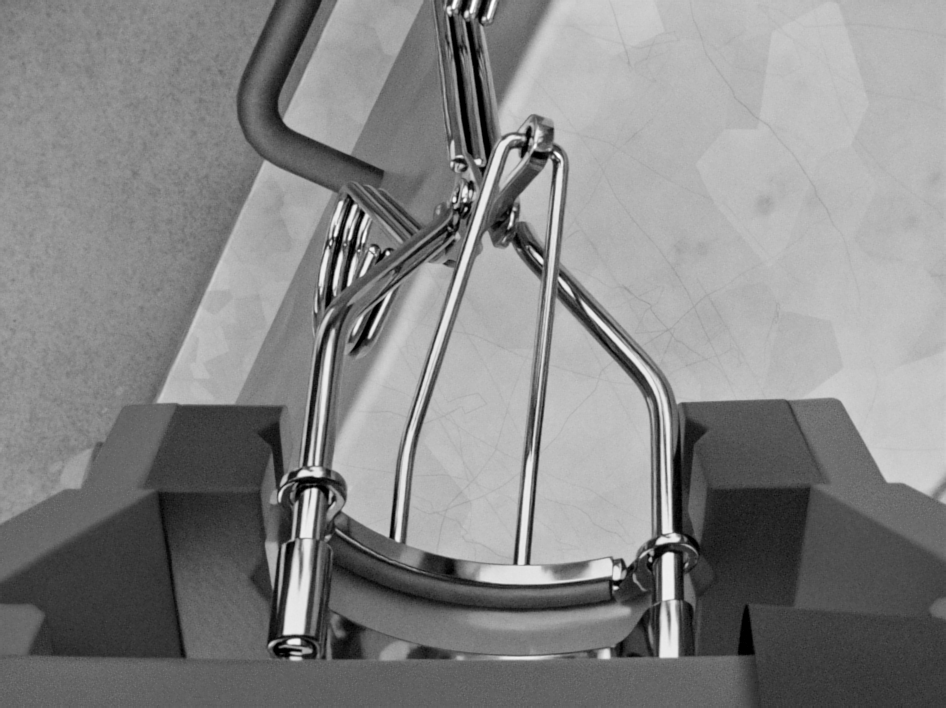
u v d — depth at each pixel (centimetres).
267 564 10.7
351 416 23.9
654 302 24.0
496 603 10.5
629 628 10.6
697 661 6.7
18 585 8.7
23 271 106.4
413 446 10.7
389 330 23.5
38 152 103.1
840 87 23.1
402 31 80.7
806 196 23.7
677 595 10.0
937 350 25.4
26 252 105.9
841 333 24.9
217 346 86.2
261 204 83.2
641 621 10.0
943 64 23.2
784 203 23.7
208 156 105.7
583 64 22.1
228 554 10.2
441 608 10.6
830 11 22.5
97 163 104.2
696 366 24.6
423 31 33.7
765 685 6.1
